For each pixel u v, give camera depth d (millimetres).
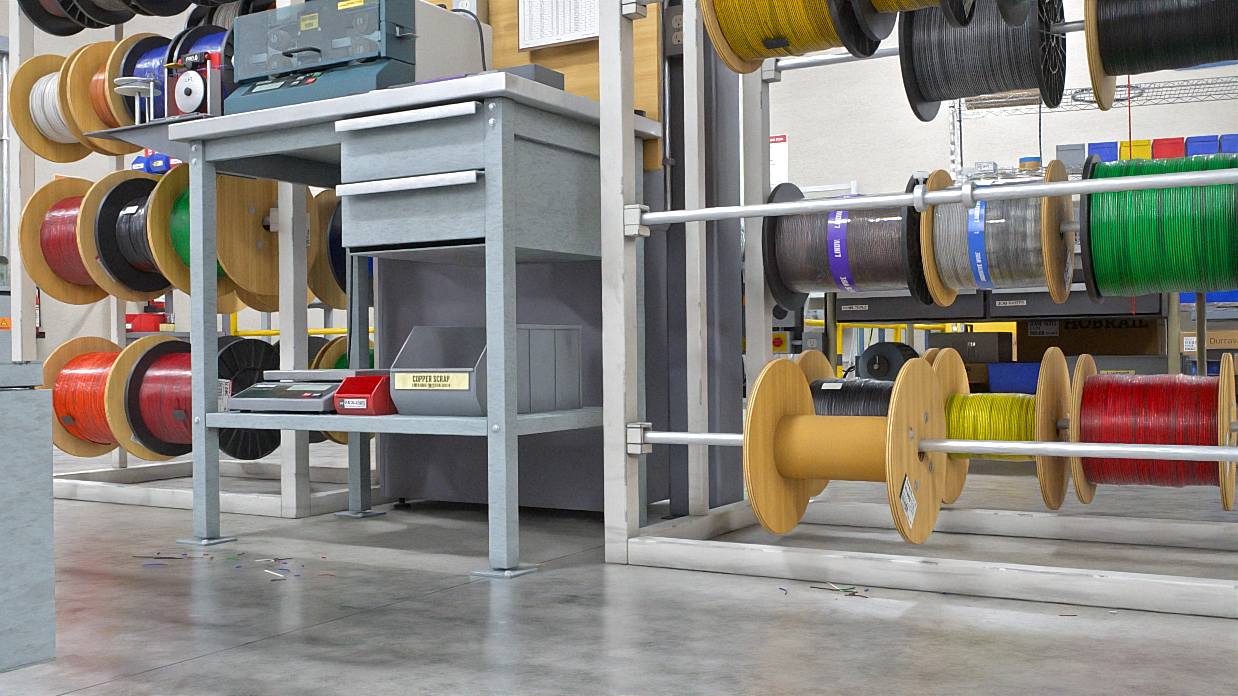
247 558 2399
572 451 2861
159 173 8119
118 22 3390
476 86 2176
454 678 1498
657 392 2990
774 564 2127
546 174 2353
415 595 2015
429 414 2372
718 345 2838
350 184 2337
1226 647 1599
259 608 1923
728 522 2663
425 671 1532
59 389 3277
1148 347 4046
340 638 1715
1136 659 1545
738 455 2921
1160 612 1812
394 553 2442
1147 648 1601
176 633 1754
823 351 4073
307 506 2995
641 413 2616
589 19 2692
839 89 9682
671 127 2892
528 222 2299
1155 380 2388
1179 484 2366
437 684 1471
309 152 2774
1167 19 2326
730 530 2671
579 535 2655
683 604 1921
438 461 3065
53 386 3293
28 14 3390
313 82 2527
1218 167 2288
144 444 3129
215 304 2616
